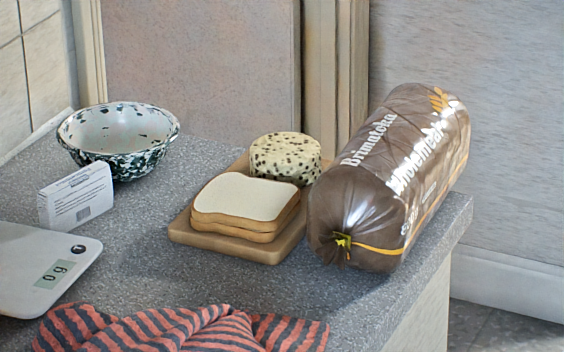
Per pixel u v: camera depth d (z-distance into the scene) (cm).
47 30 202.1
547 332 320.3
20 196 189.9
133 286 171.2
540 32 296.4
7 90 196.2
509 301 326.3
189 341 152.0
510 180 314.2
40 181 193.3
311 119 319.5
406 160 172.6
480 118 310.8
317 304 167.4
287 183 182.9
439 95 186.1
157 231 181.9
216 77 318.8
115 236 181.0
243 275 172.9
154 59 322.9
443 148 179.6
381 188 166.9
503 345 316.3
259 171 187.3
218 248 176.8
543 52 298.0
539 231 316.6
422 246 178.0
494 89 306.4
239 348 150.7
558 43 295.8
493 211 319.4
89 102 213.9
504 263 323.1
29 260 173.1
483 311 327.5
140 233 181.5
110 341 152.1
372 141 175.0
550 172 309.3
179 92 324.3
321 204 169.0
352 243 168.0
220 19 311.9
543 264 319.4
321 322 162.8
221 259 176.0
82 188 181.6
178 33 317.5
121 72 327.9
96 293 170.1
